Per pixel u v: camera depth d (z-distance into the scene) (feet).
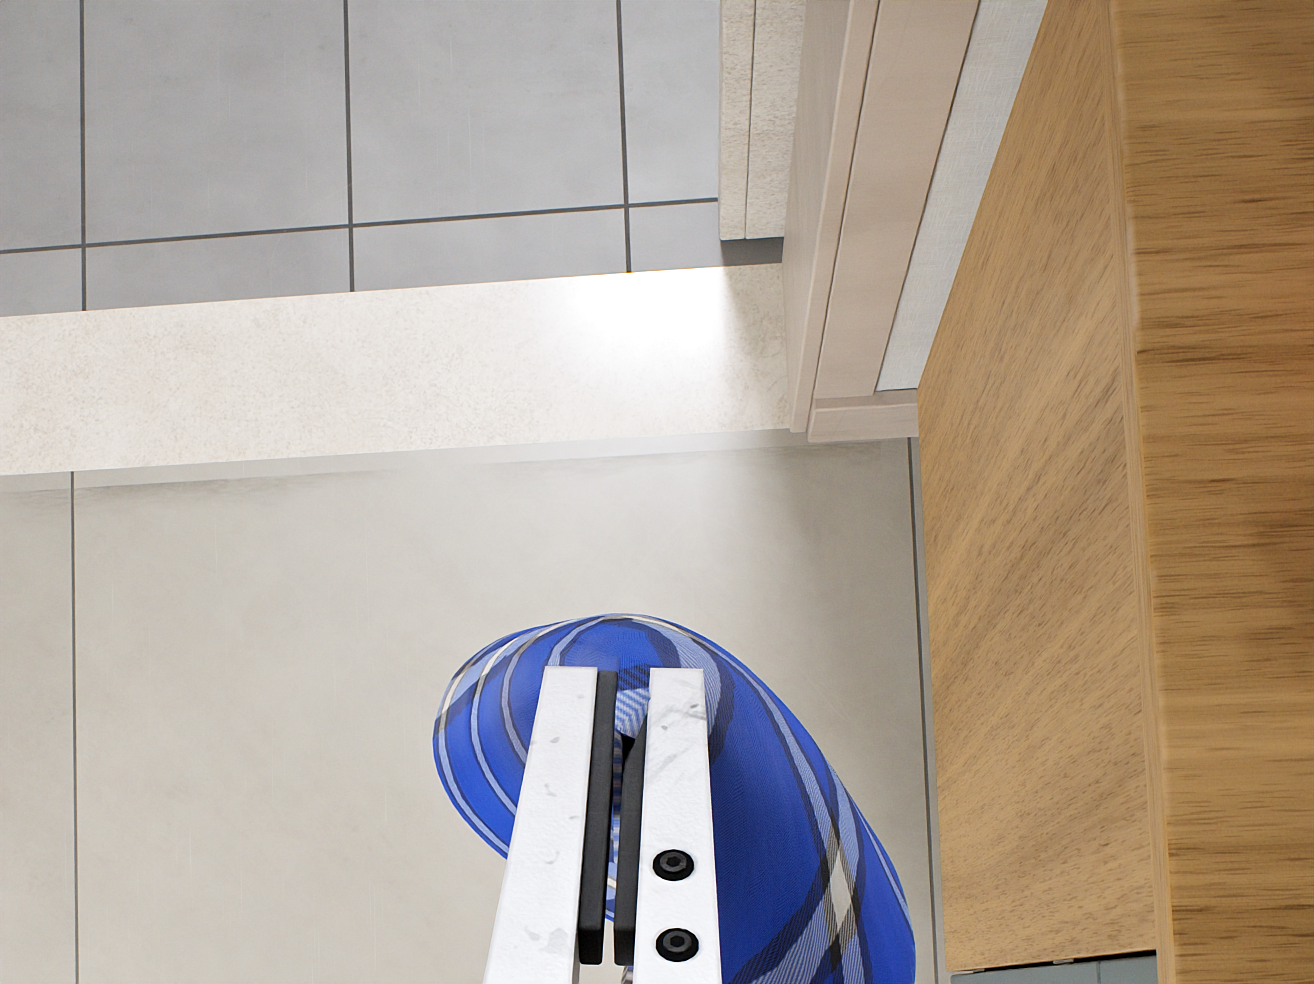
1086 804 2.549
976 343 3.344
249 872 4.760
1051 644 2.755
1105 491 2.353
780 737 0.817
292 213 4.891
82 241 4.948
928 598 4.185
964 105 3.006
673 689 0.632
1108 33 2.073
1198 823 1.972
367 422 4.822
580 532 4.738
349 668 4.775
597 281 4.787
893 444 4.670
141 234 4.931
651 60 4.819
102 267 4.936
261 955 4.739
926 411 4.084
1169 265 2.023
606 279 4.785
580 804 0.599
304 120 4.908
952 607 3.801
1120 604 2.296
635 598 4.709
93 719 4.837
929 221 3.459
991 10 2.714
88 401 4.909
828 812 0.879
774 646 4.662
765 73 3.873
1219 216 2.021
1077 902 2.638
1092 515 2.436
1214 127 2.030
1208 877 1.967
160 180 4.938
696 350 4.744
